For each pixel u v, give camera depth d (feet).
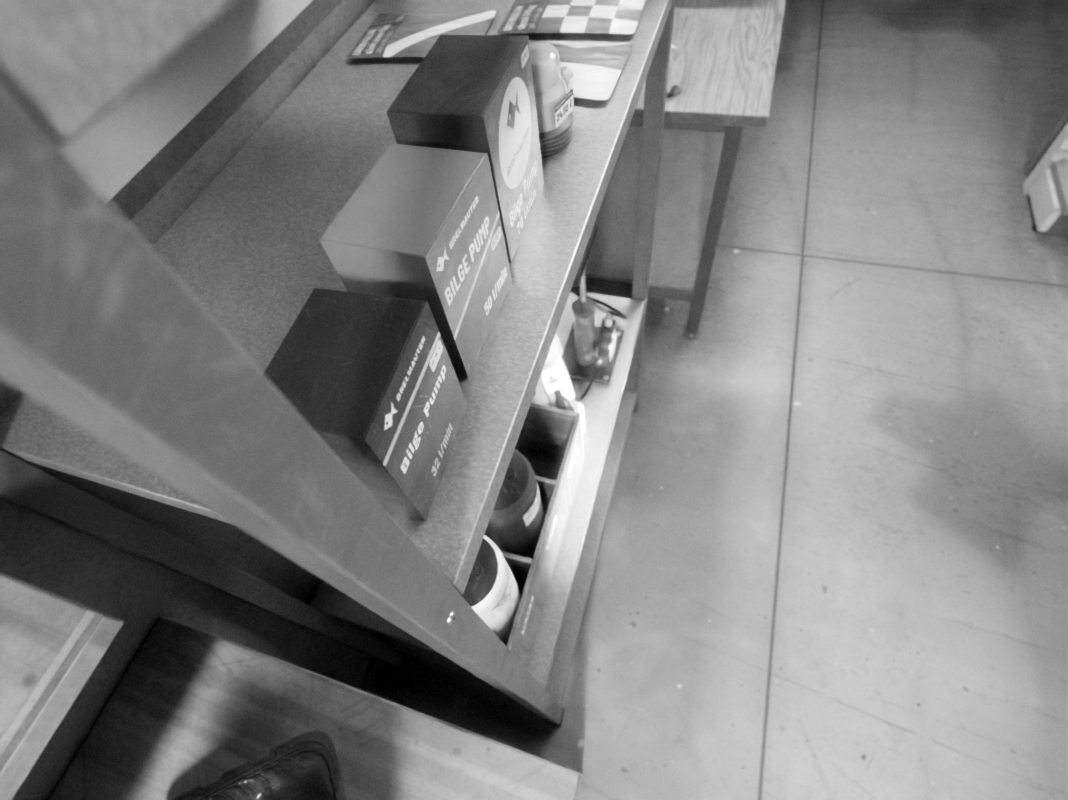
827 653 4.695
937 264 6.759
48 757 2.170
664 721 4.577
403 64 2.657
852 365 6.151
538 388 4.326
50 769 2.188
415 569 1.043
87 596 2.195
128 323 0.419
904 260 6.854
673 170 7.197
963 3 9.783
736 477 5.622
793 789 4.240
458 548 1.340
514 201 1.765
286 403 0.607
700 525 5.406
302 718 2.229
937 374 5.965
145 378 0.441
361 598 1.008
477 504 1.395
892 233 7.114
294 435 0.630
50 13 0.338
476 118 1.430
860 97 8.703
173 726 2.272
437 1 2.985
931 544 5.057
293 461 0.638
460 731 2.137
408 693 4.926
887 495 5.341
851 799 4.167
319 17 2.773
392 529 0.917
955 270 6.678
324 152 2.333
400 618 1.100
